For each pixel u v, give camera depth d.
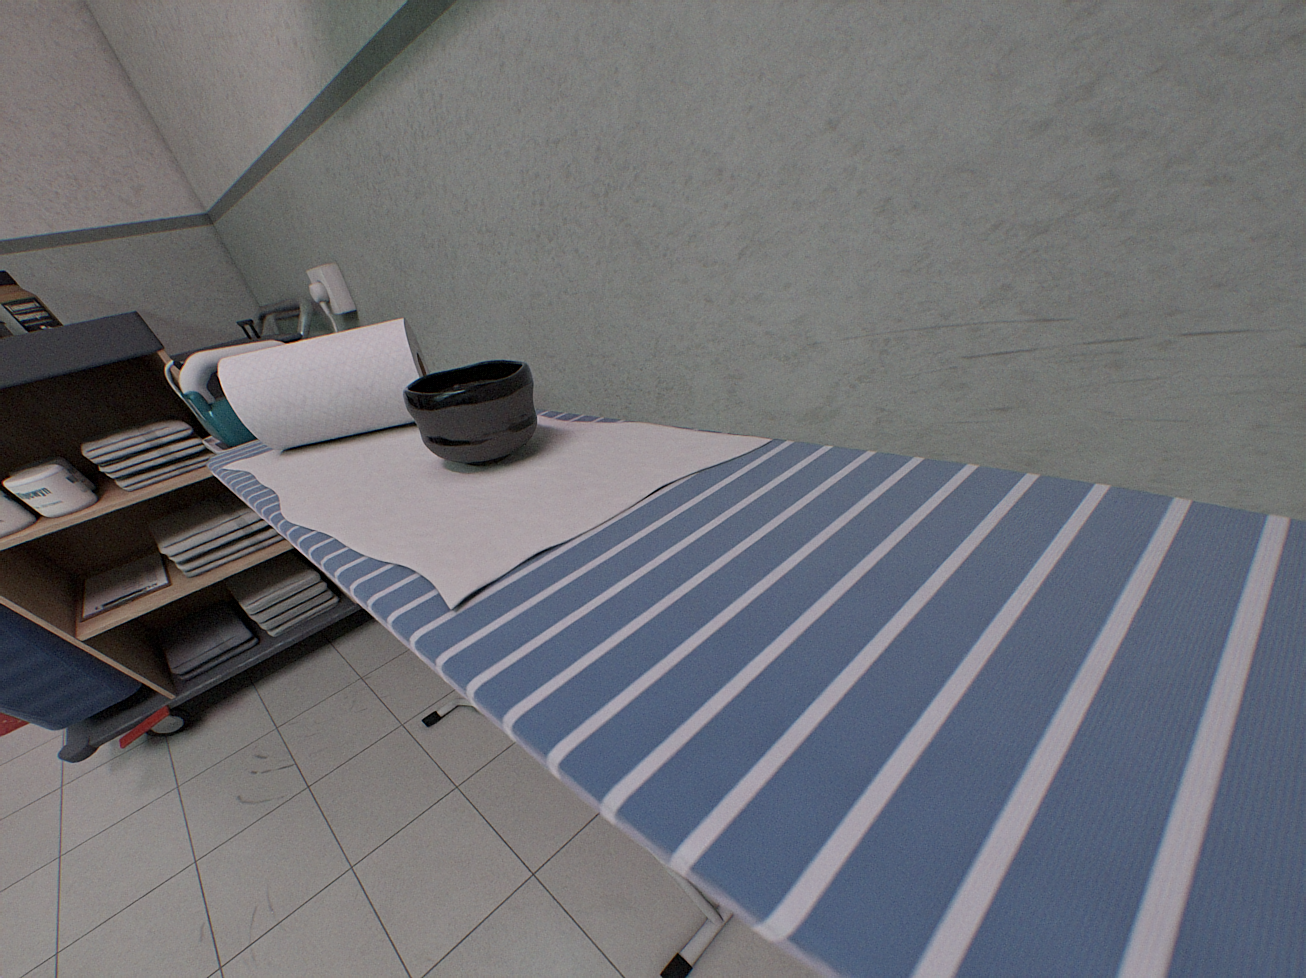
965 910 0.115
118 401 1.165
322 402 0.511
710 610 0.218
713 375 0.473
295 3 0.539
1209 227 0.234
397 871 0.939
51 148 0.942
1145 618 0.173
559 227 0.487
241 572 1.465
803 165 0.324
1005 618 0.184
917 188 0.294
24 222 0.969
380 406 0.525
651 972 0.741
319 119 0.636
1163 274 0.252
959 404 0.349
